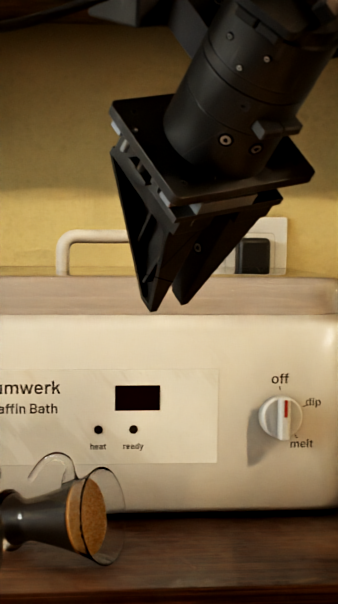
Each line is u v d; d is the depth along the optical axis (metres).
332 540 0.960
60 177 1.360
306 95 0.647
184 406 1.004
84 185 1.364
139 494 1.009
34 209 1.360
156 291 0.733
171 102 0.680
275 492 1.020
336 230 1.404
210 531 0.984
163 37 1.358
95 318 0.998
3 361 0.986
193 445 1.009
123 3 0.682
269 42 0.610
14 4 1.216
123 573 0.866
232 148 0.658
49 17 0.648
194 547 0.936
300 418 1.005
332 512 1.051
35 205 1.360
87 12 1.259
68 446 0.998
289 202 1.394
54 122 1.353
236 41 0.620
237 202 0.685
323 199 1.398
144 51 1.357
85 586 0.835
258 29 0.602
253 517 1.031
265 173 0.690
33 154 1.354
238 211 0.705
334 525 1.007
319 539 0.963
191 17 0.671
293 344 1.009
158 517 1.028
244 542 0.952
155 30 1.356
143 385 0.999
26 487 0.998
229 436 1.011
